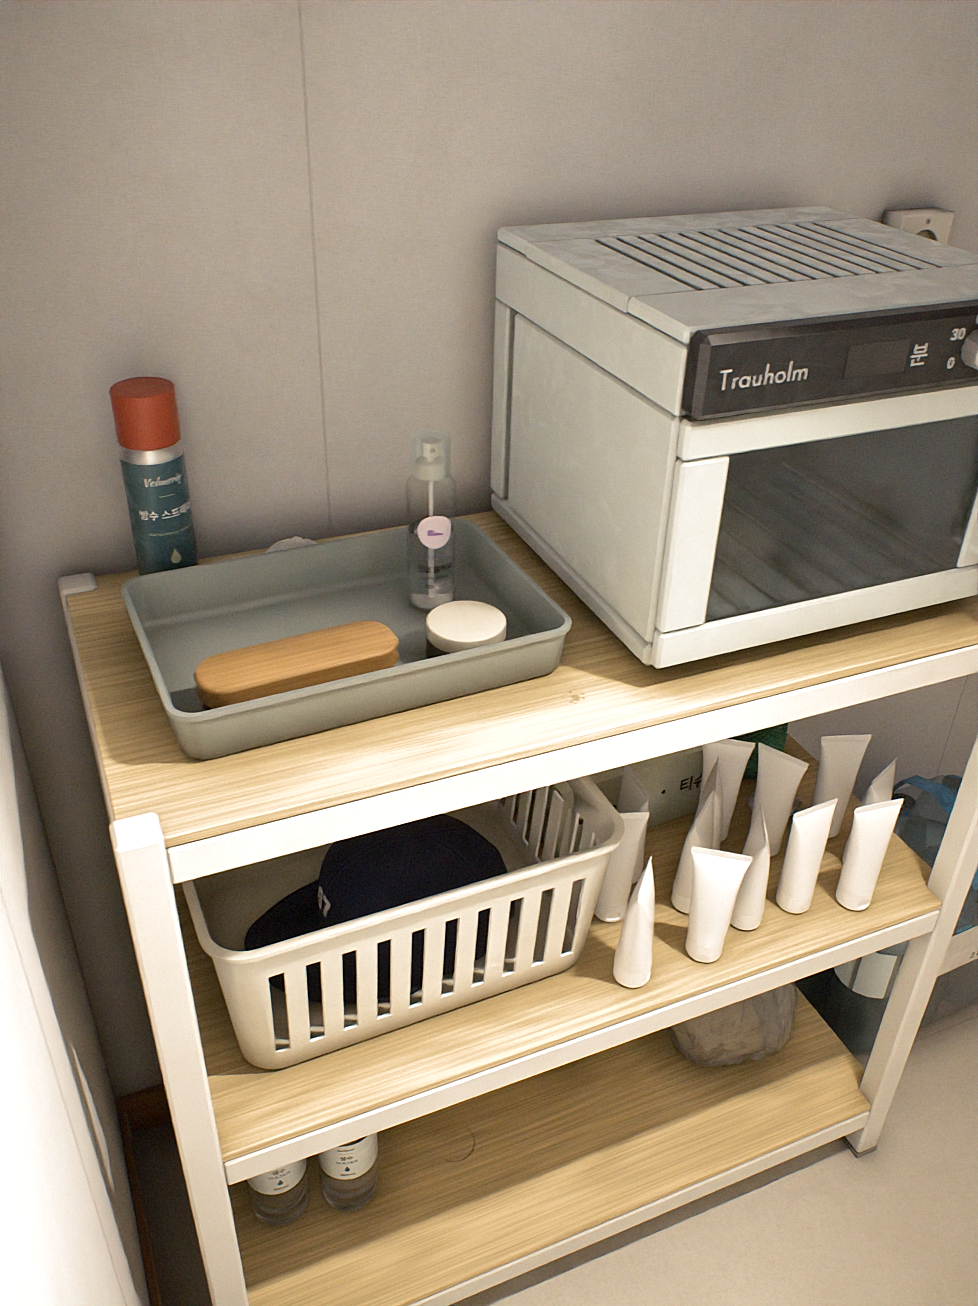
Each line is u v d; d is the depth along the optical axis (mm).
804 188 1076
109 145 821
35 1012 637
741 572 931
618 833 961
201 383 940
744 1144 1275
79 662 877
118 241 857
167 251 875
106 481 950
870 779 1634
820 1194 1331
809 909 1124
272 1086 936
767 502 1053
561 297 853
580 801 1029
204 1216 906
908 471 997
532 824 1132
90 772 1093
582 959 1061
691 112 990
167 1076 803
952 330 765
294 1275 1137
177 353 919
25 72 777
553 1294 1225
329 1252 1158
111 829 699
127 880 697
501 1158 1252
